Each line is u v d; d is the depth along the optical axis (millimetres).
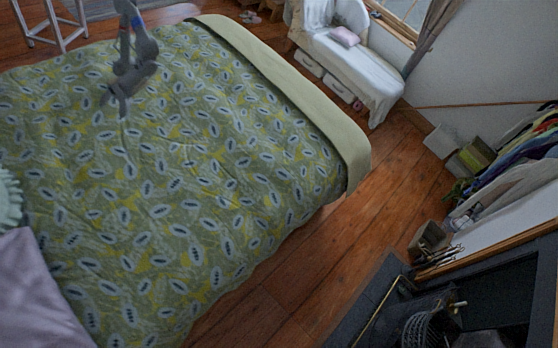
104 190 991
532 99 2253
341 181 1571
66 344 639
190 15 3131
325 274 1890
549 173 1556
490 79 2439
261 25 3452
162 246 969
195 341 1433
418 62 2830
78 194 959
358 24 2932
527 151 1720
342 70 2765
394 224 2318
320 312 1732
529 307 1163
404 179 2669
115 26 2647
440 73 2757
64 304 709
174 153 1183
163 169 1123
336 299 1812
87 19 2580
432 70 2801
